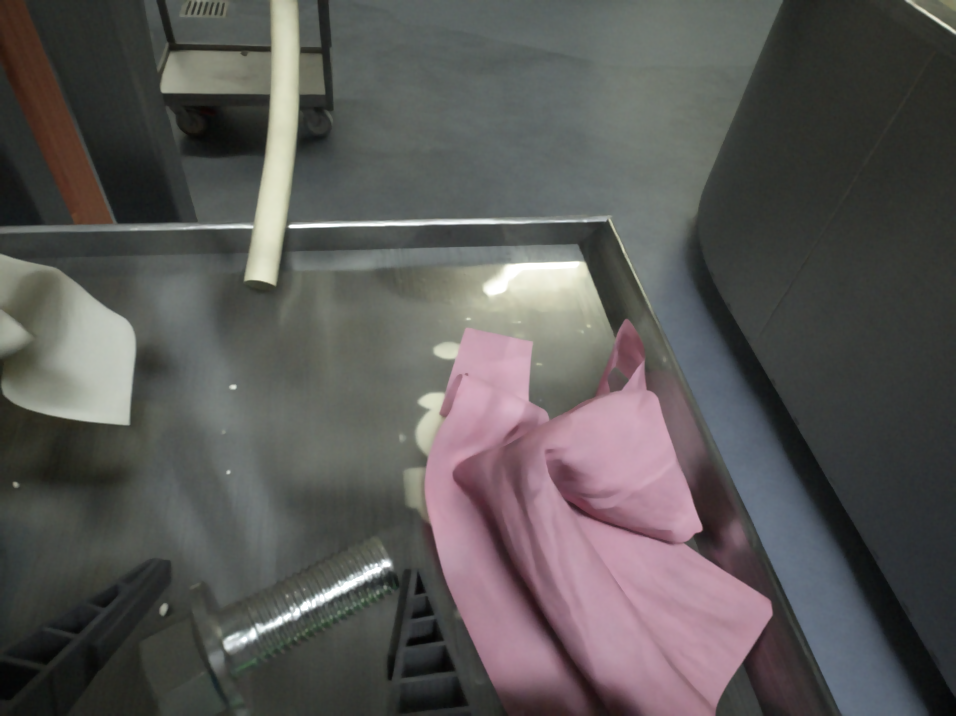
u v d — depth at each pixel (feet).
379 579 0.504
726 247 5.357
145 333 1.617
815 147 4.246
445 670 0.423
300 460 1.423
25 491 1.318
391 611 1.230
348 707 1.117
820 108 4.182
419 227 1.875
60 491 1.325
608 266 1.880
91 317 1.403
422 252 1.916
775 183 4.673
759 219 4.880
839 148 4.038
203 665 0.443
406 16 9.857
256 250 1.676
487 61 9.080
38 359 1.366
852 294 4.000
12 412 1.435
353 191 6.756
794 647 1.178
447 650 0.416
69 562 1.234
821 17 4.175
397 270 1.854
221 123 7.395
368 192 6.768
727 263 5.344
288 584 0.492
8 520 1.276
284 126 1.855
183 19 9.094
